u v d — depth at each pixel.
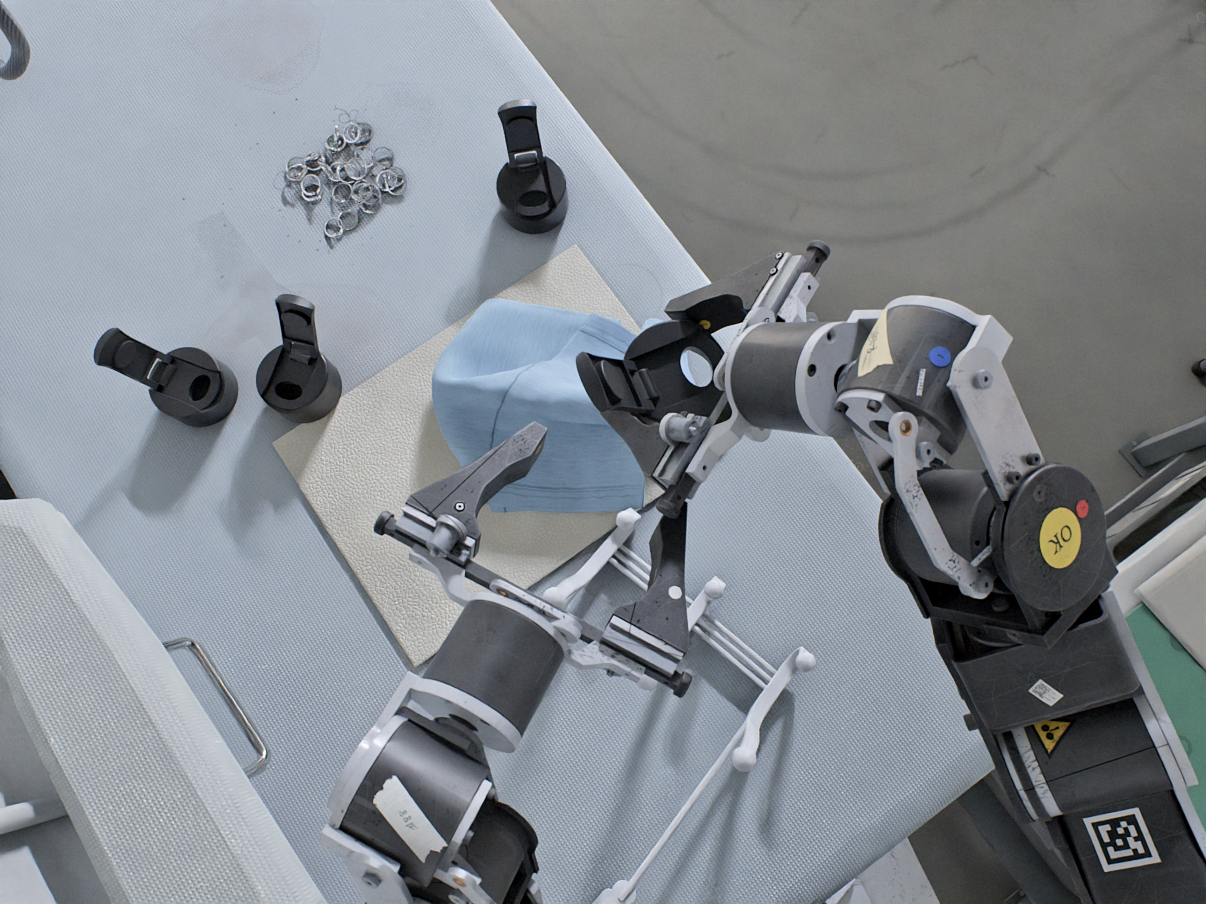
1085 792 0.430
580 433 0.819
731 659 0.778
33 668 0.627
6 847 0.611
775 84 1.921
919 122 1.898
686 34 1.950
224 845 0.601
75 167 0.900
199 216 0.887
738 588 0.803
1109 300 1.809
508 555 0.808
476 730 0.421
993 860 1.589
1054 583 0.379
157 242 0.882
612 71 1.933
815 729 0.777
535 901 0.483
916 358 0.370
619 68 1.934
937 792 0.767
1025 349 1.789
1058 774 0.431
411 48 0.924
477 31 0.928
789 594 0.802
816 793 0.766
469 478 0.465
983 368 0.363
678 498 0.464
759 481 0.824
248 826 0.609
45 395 0.850
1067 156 1.877
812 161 1.882
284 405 0.806
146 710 0.620
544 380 0.788
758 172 1.878
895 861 1.151
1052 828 0.458
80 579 0.645
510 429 0.821
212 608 0.805
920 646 0.791
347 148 0.901
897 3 1.960
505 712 0.402
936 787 0.767
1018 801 0.440
